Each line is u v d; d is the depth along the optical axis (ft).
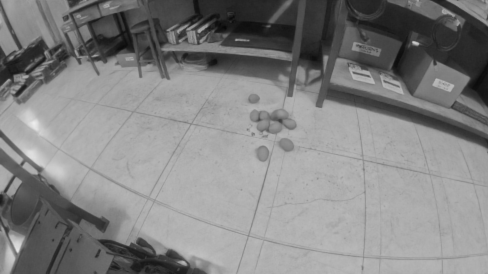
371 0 3.497
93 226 2.276
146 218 2.440
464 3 1.334
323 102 3.693
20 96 4.871
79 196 2.591
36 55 7.472
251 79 4.522
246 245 2.223
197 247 2.206
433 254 1.728
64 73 6.202
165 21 5.690
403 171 2.737
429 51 2.916
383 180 2.674
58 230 0.838
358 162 2.935
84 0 3.159
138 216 2.452
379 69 3.672
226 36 4.163
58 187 2.669
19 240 1.785
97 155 3.183
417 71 2.846
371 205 2.431
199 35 3.814
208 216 2.486
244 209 2.545
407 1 1.697
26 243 0.710
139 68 4.702
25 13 5.991
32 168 2.924
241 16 5.024
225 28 4.409
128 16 5.744
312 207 2.510
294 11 4.485
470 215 1.907
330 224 2.327
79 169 2.962
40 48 7.605
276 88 4.263
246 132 3.442
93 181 2.805
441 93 2.682
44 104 4.714
